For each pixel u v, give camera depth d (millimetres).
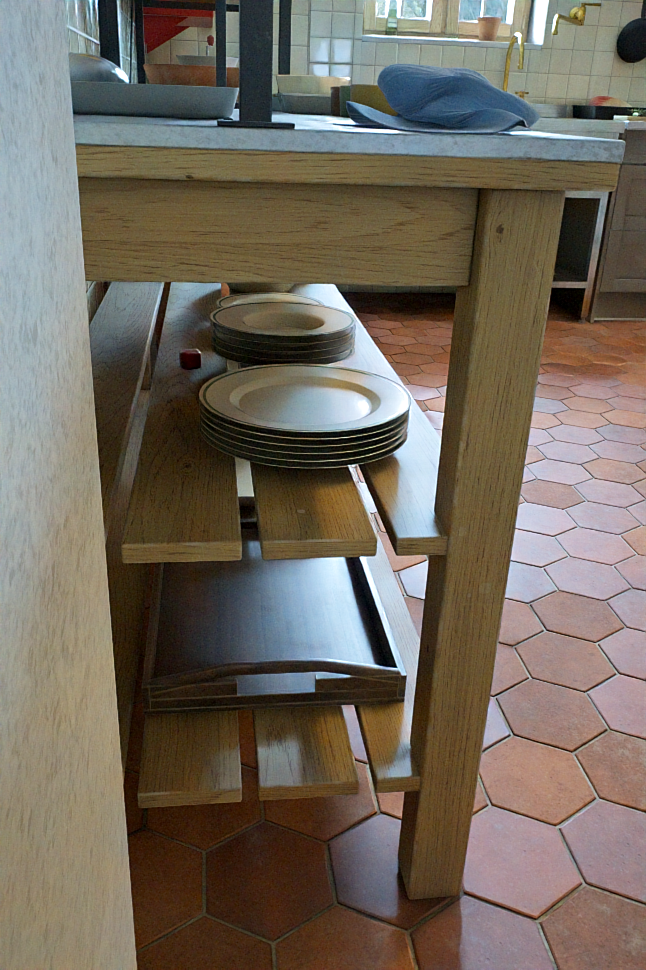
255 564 1415
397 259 754
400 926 1035
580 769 1296
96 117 751
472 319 768
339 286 4520
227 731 1050
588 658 1560
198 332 1576
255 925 1029
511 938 1025
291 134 651
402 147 665
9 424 217
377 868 1111
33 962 235
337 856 1127
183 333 1565
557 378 3200
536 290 758
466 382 790
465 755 977
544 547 1950
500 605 895
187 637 1216
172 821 1172
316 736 1047
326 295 1923
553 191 724
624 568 1873
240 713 1383
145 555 826
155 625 1180
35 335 251
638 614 1702
